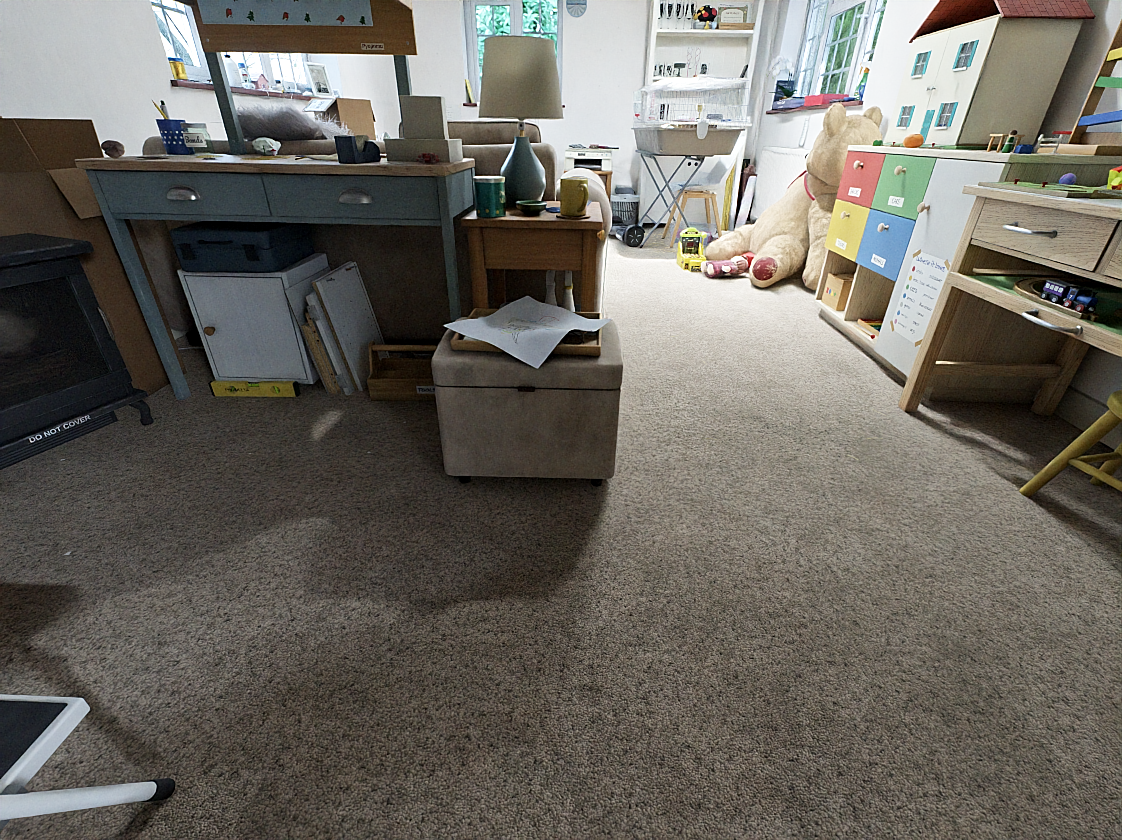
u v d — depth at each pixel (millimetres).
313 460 1486
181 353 2162
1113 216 1081
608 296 3005
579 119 5058
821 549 1200
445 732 823
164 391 1854
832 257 2620
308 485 1383
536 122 5083
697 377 2031
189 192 1446
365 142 1465
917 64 2129
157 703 857
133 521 1247
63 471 1421
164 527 1230
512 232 1479
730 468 1484
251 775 765
